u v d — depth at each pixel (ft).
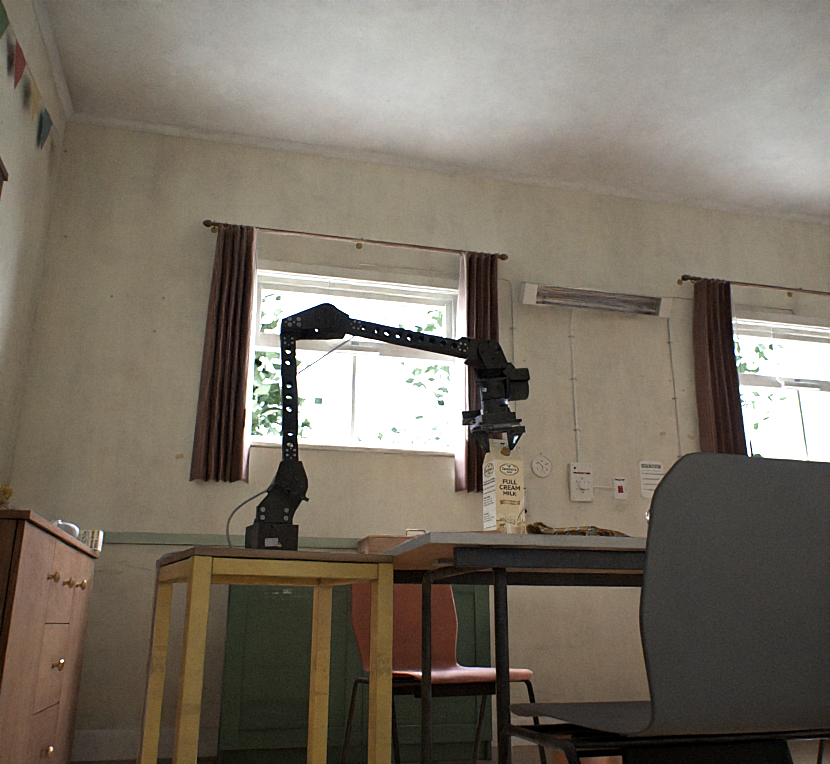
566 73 13.105
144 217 13.985
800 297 17.001
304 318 5.931
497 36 12.285
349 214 14.970
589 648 13.707
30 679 7.217
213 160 14.613
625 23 12.014
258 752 10.851
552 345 15.218
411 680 7.265
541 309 15.385
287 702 11.005
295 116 14.228
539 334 15.218
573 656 13.599
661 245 16.508
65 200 13.730
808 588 3.405
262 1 11.606
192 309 13.722
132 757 11.559
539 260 15.690
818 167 15.776
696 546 3.266
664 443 15.199
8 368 11.681
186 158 14.496
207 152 14.630
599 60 12.802
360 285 14.736
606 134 14.730
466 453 13.654
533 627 13.575
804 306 16.958
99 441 12.740
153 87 13.468
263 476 13.205
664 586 3.221
